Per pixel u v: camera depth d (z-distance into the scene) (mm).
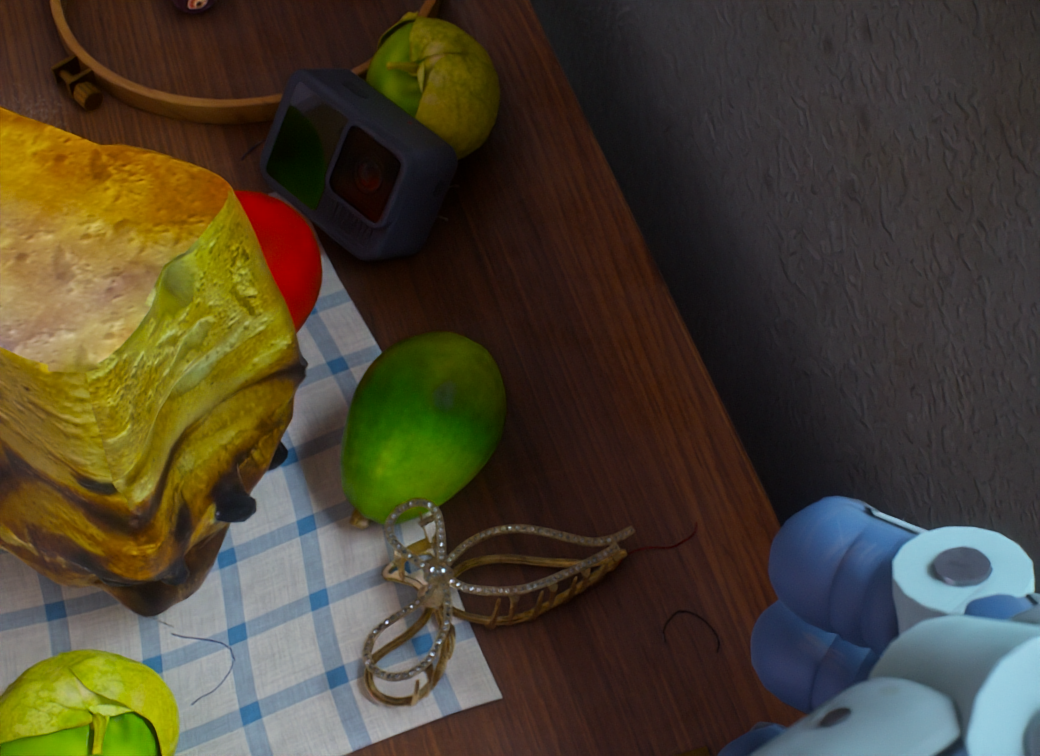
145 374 456
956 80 486
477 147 656
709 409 599
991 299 500
